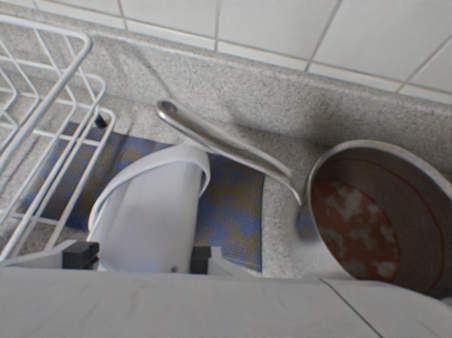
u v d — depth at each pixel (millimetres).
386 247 276
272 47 254
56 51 296
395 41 223
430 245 237
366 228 285
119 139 312
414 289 219
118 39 262
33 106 296
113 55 282
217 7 231
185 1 232
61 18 265
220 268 97
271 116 315
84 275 67
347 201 299
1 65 341
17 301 54
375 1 200
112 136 313
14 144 157
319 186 306
